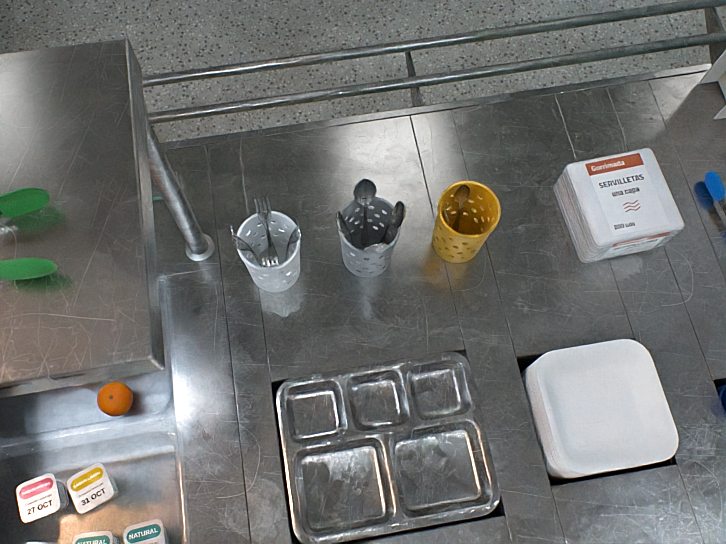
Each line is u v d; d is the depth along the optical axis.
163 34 2.453
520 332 1.177
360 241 1.229
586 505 1.079
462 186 1.135
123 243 0.670
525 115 1.332
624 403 1.119
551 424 1.072
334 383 1.106
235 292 1.196
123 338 0.636
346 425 1.077
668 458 1.056
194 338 1.166
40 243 0.669
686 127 1.326
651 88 1.357
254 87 2.379
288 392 1.102
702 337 1.178
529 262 1.223
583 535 1.063
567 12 2.509
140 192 0.693
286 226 1.135
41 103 0.725
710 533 1.067
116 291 0.652
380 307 1.189
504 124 1.324
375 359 1.157
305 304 1.190
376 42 2.453
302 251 1.225
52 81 0.735
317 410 1.113
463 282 1.208
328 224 1.244
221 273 1.214
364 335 1.171
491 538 1.060
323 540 1.017
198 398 1.130
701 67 1.375
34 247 0.667
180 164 1.284
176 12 2.488
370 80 2.396
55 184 0.692
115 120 0.719
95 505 1.098
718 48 1.621
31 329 0.638
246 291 1.197
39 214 0.680
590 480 1.092
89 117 0.720
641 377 1.115
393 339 1.169
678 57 2.444
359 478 1.077
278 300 1.192
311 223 1.245
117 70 0.741
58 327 0.639
